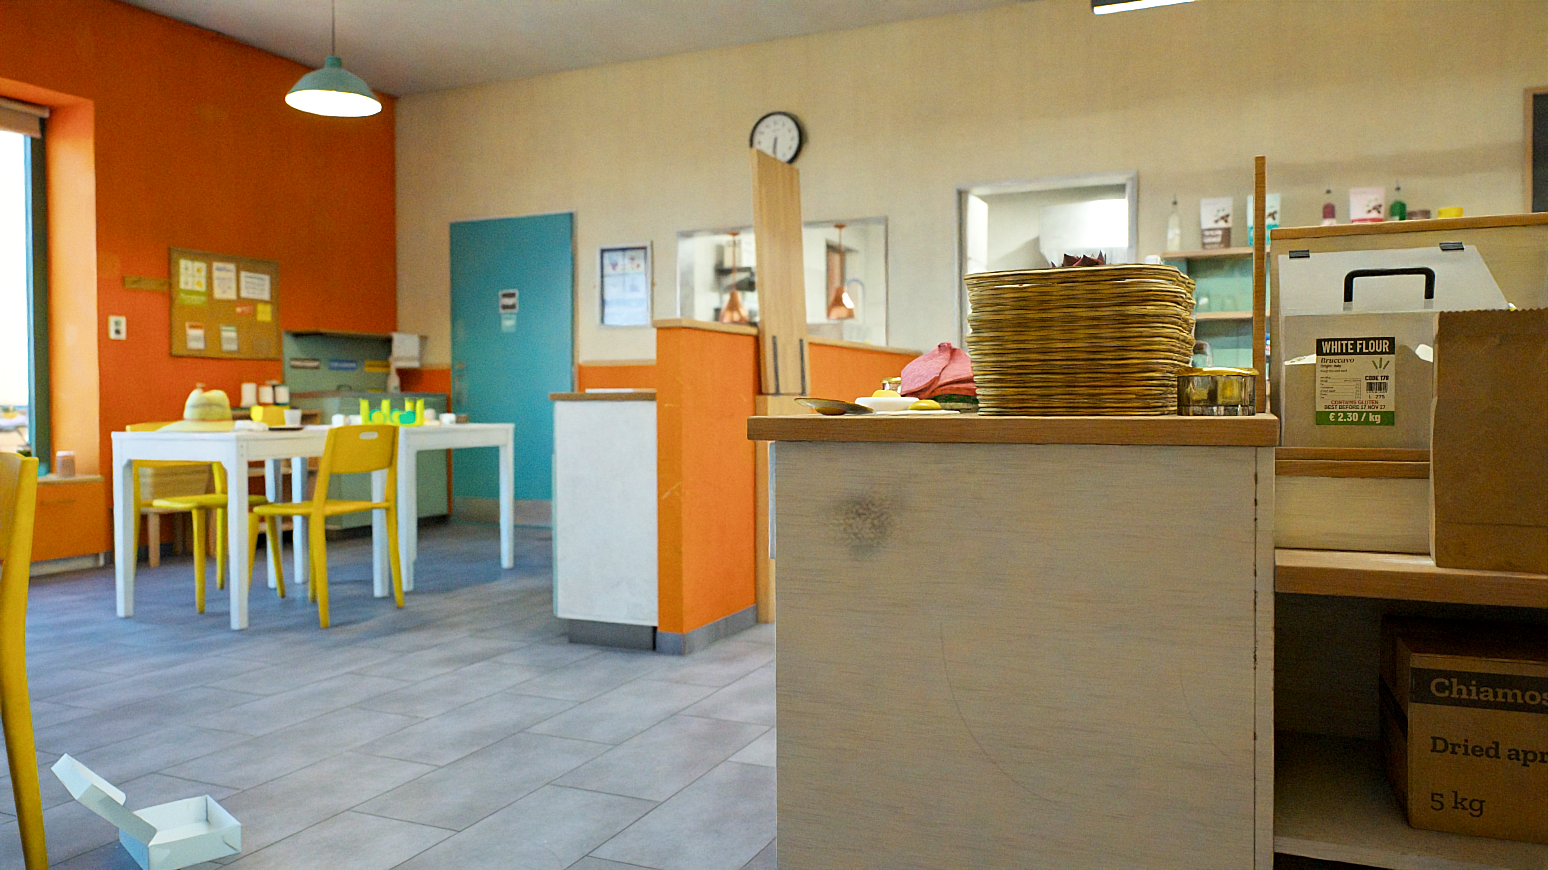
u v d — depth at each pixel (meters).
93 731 2.907
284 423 4.742
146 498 5.873
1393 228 1.461
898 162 6.406
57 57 5.675
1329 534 1.227
